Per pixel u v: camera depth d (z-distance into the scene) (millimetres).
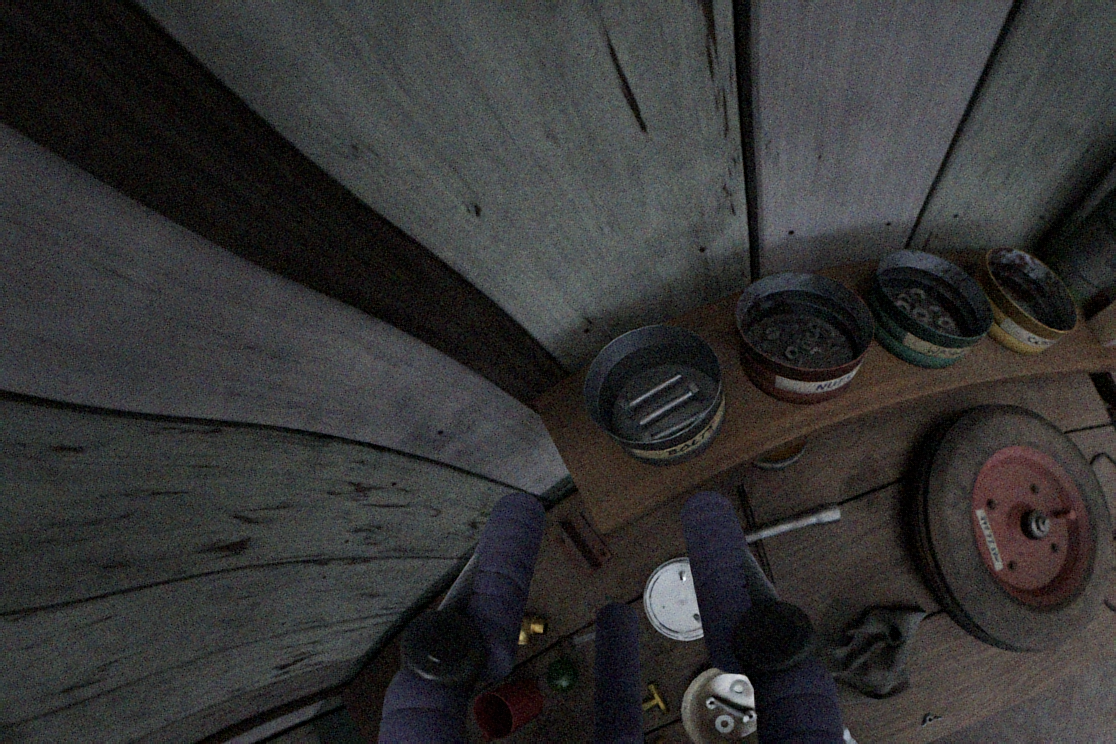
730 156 66
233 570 206
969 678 514
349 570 373
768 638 59
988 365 190
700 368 241
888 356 213
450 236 78
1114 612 409
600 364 215
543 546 562
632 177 77
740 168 76
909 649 487
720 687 588
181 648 199
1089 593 333
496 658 61
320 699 683
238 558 198
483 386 236
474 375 217
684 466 282
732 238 150
